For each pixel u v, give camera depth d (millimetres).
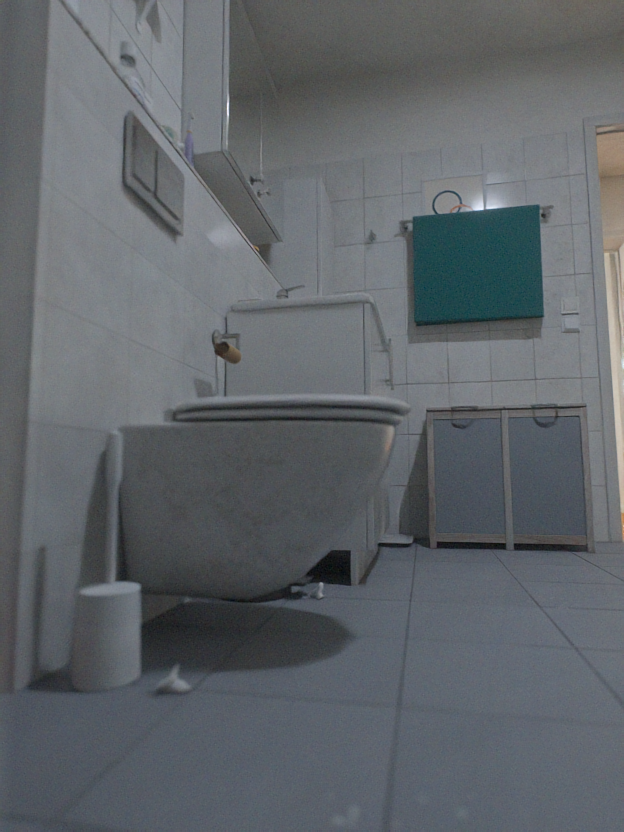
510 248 2511
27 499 805
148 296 1180
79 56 959
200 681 810
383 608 1237
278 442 910
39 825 480
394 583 1514
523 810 496
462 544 2322
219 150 1697
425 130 2760
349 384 1536
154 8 1579
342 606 1257
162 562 983
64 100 915
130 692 768
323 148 2868
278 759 587
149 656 919
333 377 1548
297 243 2440
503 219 2532
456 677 819
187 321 1374
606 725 665
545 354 2516
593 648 949
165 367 1250
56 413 874
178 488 950
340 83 2888
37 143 862
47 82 874
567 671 841
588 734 639
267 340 1602
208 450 931
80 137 956
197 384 1425
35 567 818
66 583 887
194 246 1430
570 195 2570
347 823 479
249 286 1882
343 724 668
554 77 2651
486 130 2694
